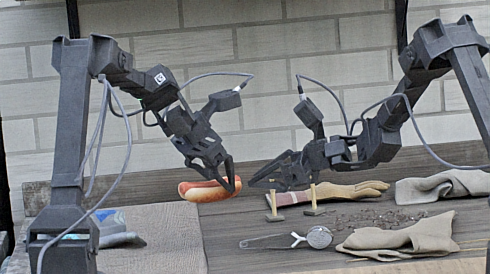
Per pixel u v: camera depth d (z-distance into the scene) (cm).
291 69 288.9
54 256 194.3
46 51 284.9
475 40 204.7
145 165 290.1
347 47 288.7
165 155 290.0
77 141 198.1
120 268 239.5
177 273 233.4
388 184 278.9
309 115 234.9
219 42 286.9
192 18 285.5
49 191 284.5
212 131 239.7
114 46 203.7
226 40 286.9
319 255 238.2
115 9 284.3
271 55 287.9
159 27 285.6
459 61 202.5
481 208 261.4
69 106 200.0
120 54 206.4
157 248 250.5
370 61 289.7
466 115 293.0
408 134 292.9
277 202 273.9
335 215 264.6
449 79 291.6
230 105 240.3
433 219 248.0
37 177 289.4
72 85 200.7
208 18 285.7
